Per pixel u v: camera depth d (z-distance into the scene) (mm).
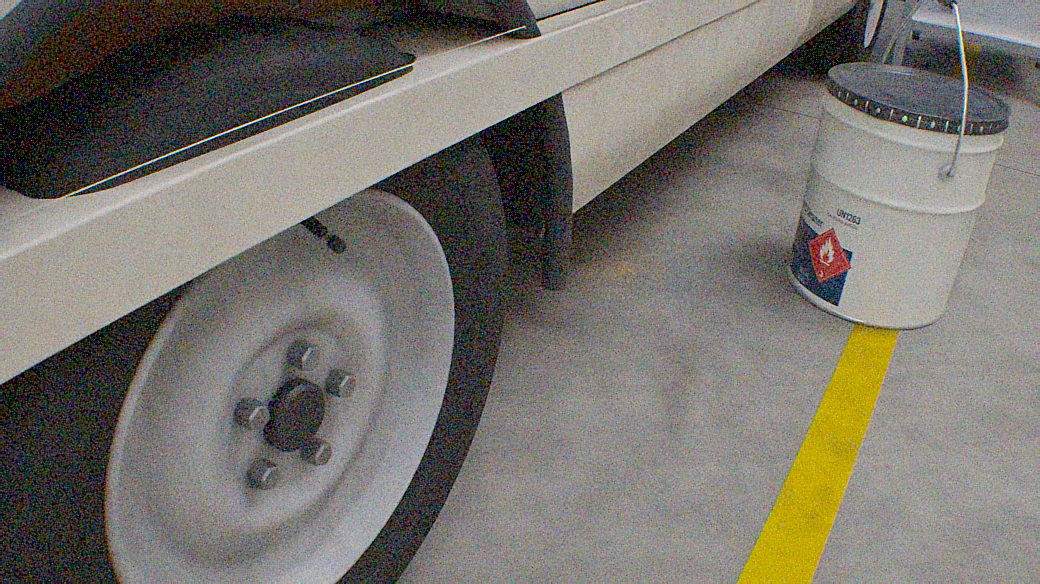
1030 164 2264
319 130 528
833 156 1376
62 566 454
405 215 692
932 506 1050
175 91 459
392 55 616
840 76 1409
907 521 1025
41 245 374
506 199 978
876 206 1333
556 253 955
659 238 1695
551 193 912
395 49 630
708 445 1147
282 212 522
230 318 583
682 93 1155
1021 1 2917
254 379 627
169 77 461
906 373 1317
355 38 585
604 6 848
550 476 1080
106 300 419
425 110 624
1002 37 2793
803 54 3184
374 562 814
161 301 481
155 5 505
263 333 604
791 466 1114
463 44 709
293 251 633
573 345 1346
